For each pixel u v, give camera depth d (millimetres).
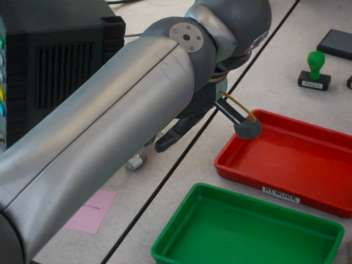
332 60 1216
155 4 1371
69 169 580
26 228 559
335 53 1220
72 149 587
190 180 1018
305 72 1167
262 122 1094
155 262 912
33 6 962
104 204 989
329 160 1032
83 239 945
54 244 940
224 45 712
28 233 559
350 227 942
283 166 1027
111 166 614
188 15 712
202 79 693
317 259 901
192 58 677
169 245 926
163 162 1047
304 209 968
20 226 559
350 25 1292
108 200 995
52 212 568
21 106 963
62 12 959
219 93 834
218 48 713
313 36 1271
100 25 946
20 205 562
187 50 676
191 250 920
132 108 627
